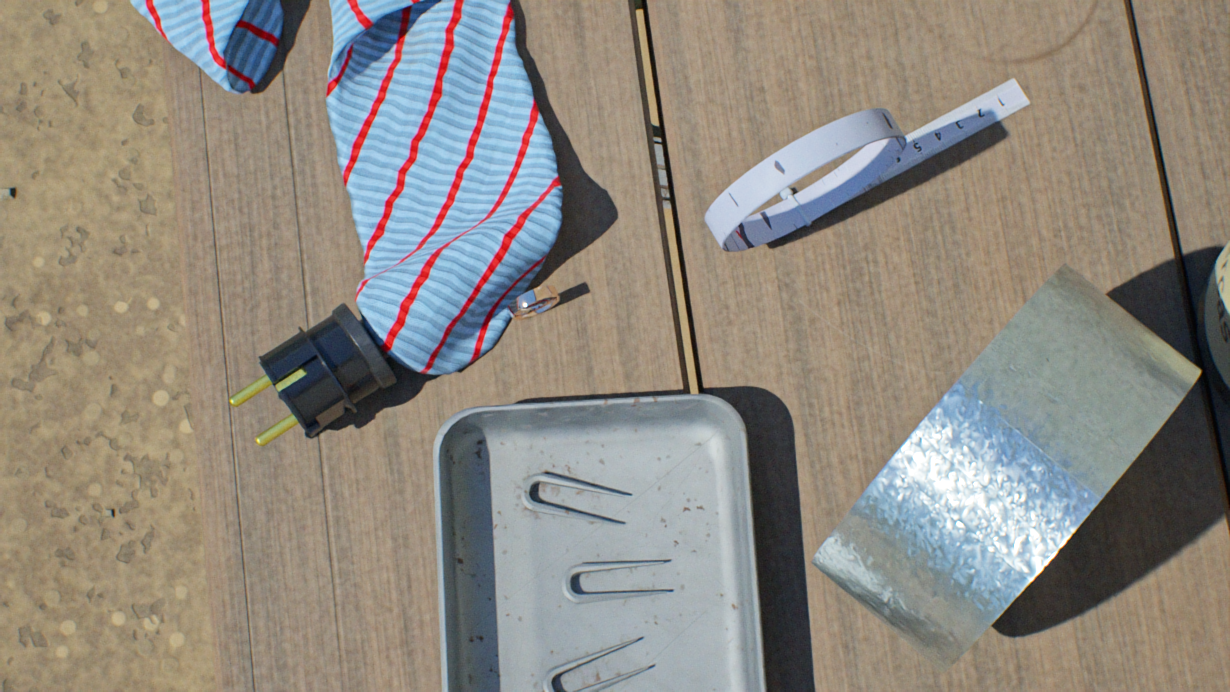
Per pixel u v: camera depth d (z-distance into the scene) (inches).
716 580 33.49
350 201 35.10
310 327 34.59
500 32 35.55
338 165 35.25
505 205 34.51
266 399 34.30
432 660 33.30
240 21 35.63
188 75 35.63
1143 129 35.42
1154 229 35.00
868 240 34.95
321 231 34.98
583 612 33.37
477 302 33.79
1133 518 33.85
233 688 33.20
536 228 33.79
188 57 35.22
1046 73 35.65
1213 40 35.80
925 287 34.76
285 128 35.41
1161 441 34.15
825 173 35.23
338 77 34.78
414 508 33.88
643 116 35.46
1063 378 28.77
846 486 33.97
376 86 35.06
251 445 34.12
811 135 31.92
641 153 35.31
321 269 34.82
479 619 33.34
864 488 33.96
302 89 35.57
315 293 34.73
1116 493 33.95
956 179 35.21
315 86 35.59
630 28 35.84
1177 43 35.79
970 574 28.80
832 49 35.75
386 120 34.99
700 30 35.83
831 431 34.19
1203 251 34.91
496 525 33.70
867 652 33.34
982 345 34.53
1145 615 33.48
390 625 33.43
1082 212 35.07
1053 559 33.69
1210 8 35.94
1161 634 33.41
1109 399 28.76
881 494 29.01
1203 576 33.63
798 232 34.98
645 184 35.18
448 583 32.82
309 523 33.82
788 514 33.86
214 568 33.65
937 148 35.32
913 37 35.81
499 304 34.45
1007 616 33.48
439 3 35.56
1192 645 33.37
